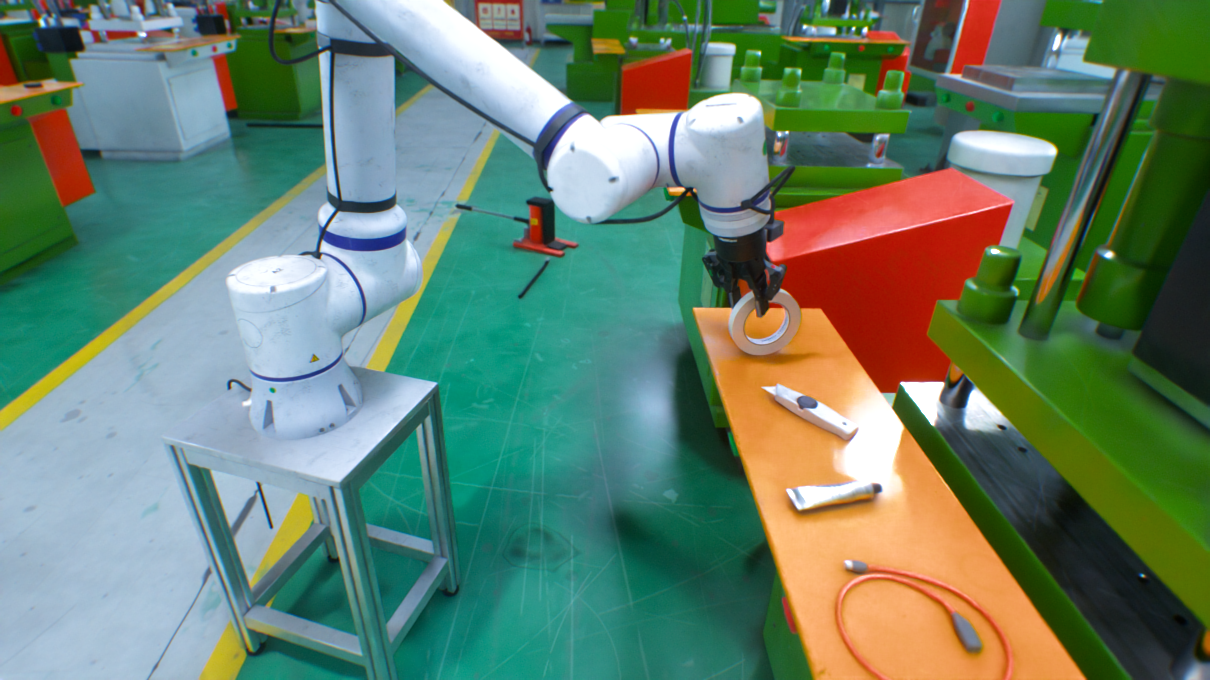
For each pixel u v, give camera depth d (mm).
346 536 1148
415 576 1670
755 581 1686
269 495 1908
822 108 1765
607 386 2460
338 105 1081
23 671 1419
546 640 1521
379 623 1290
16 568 1656
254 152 5308
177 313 2868
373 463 1174
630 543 1787
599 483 1993
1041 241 3155
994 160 1918
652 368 2581
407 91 8085
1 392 2316
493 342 2725
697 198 932
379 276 1246
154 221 3857
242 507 1863
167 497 1889
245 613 1400
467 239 3747
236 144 5521
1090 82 2908
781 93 1756
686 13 7660
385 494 1925
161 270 3257
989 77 3074
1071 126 2864
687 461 2094
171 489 1918
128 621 1533
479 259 3495
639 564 1724
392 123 1147
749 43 7631
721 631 1555
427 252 3558
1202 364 680
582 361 2612
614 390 2438
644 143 828
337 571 1676
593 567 1711
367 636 1293
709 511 1902
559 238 3740
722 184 863
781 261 1521
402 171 4944
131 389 2355
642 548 1772
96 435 2124
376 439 1183
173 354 2571
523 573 1688
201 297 3010
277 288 1067
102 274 3196
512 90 800
